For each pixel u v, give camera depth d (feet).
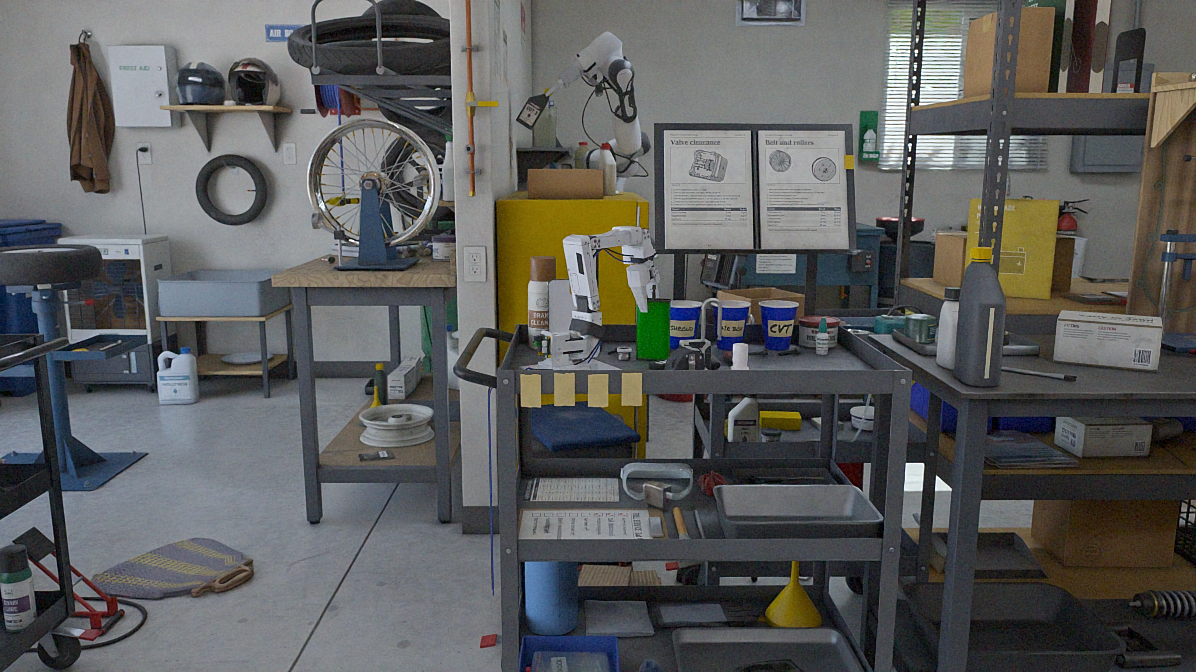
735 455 7.430
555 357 5.690
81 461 12.427
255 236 17.114
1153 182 6.740
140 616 8.411
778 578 9.207
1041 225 7.681
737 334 6.555
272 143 16.609
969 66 7.778
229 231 17.091
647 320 6.194
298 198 16.990
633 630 6.805
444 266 10.628
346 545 9.972
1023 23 7.070
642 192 17.042
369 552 9.795
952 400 5.622
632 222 9.805
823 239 6.391
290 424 14.529
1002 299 5.316
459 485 11.820
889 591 5.656
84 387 16.857
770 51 16.586
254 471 12.334
